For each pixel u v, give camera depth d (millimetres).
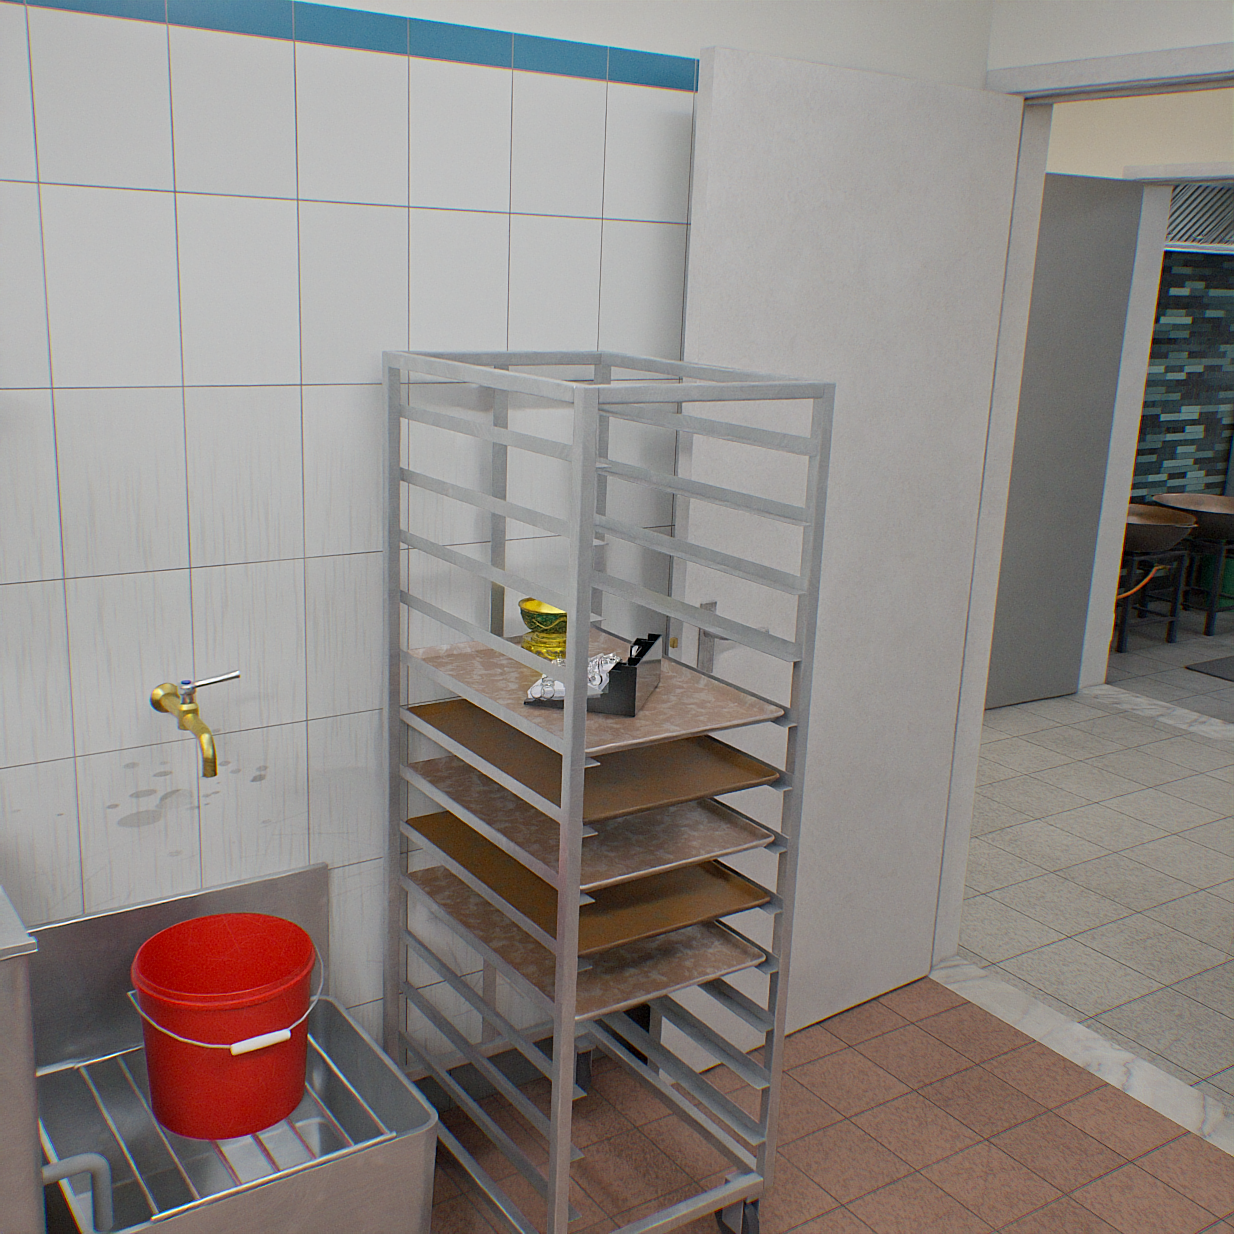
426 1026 2820
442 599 2612
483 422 2574
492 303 2528
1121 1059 3197
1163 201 5612
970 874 4140
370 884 2668
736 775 2325
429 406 2505
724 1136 2579
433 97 2377
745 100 2530
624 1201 2644
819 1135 2868
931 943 3501
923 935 3471
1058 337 5401
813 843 3124
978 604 3372
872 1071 3104
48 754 2267
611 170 2604
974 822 4533
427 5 2334
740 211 2581
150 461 2250
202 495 2310
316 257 2326
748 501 2296
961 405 3103
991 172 2990
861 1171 2761
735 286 2614
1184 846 4415
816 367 2795
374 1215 2233
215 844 2468
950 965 3592
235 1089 2156
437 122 2391
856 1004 3361
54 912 2333
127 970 2409
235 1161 2539
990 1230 2610
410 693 2620
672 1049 2983
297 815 2546
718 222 2554
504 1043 2861
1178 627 7203
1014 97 2982
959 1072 3115
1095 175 5637
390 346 2436
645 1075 2760
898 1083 3063
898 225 2850
